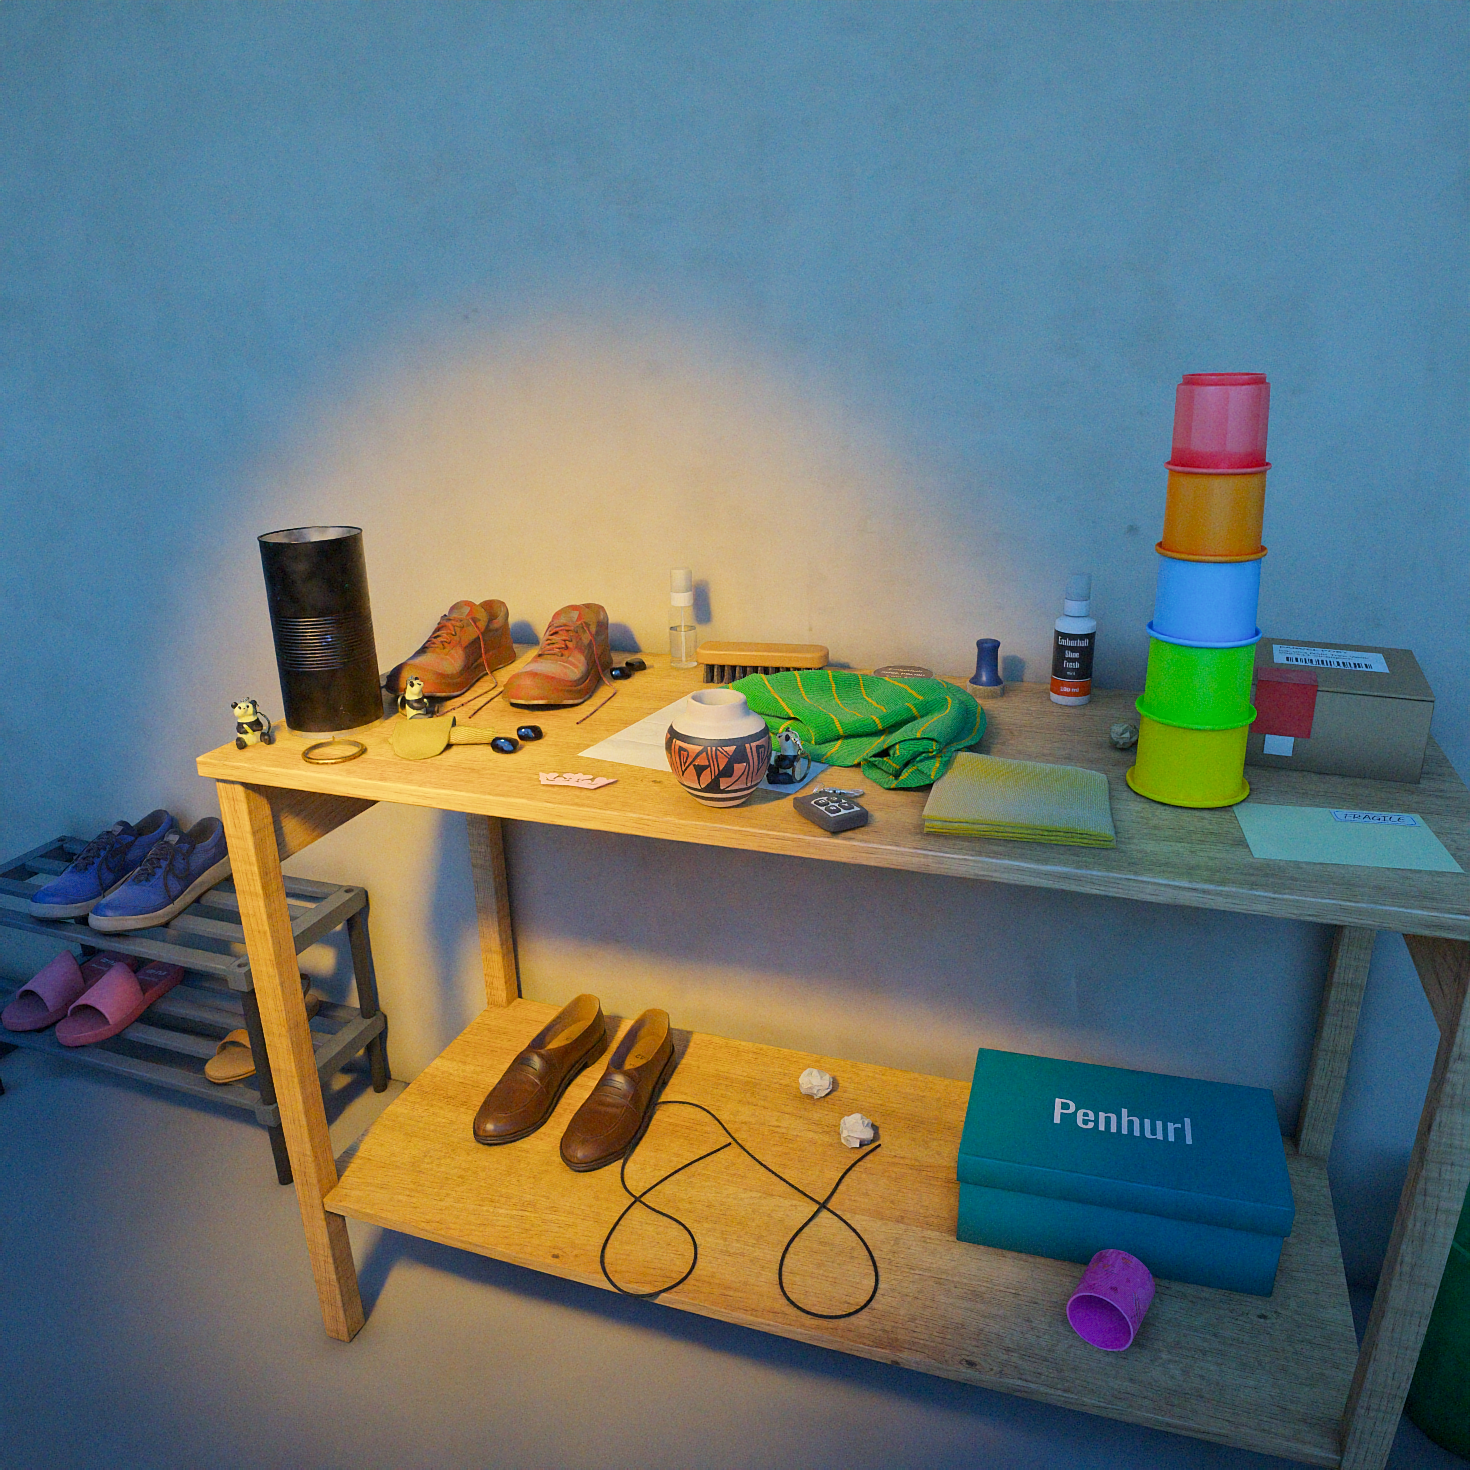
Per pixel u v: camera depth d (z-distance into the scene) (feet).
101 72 4.697
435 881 5.520
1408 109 3.284
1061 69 3.558
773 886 4.898
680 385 4.317
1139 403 3.809
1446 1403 3.799
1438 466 3.569
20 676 6.049
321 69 4.372
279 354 4.855
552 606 4.811
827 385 4.136
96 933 5.207
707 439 4.352
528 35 4.071
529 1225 4.065
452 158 4.318
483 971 5.393
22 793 6.354
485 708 4.037
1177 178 3.553
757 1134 4.525
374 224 4.513
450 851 5.427
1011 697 4.050
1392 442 3.592
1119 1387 3.362
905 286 3.935
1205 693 2.981
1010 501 4.056
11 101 4.894
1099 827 2.883
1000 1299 3.703
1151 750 3.122
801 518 4.331
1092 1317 3.593
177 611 5.517
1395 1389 2.954
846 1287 3.770
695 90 3.947
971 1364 3.462
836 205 3.922
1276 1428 3.202
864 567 4.312
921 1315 3.650
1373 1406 2.993
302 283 4.707
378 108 4.349
